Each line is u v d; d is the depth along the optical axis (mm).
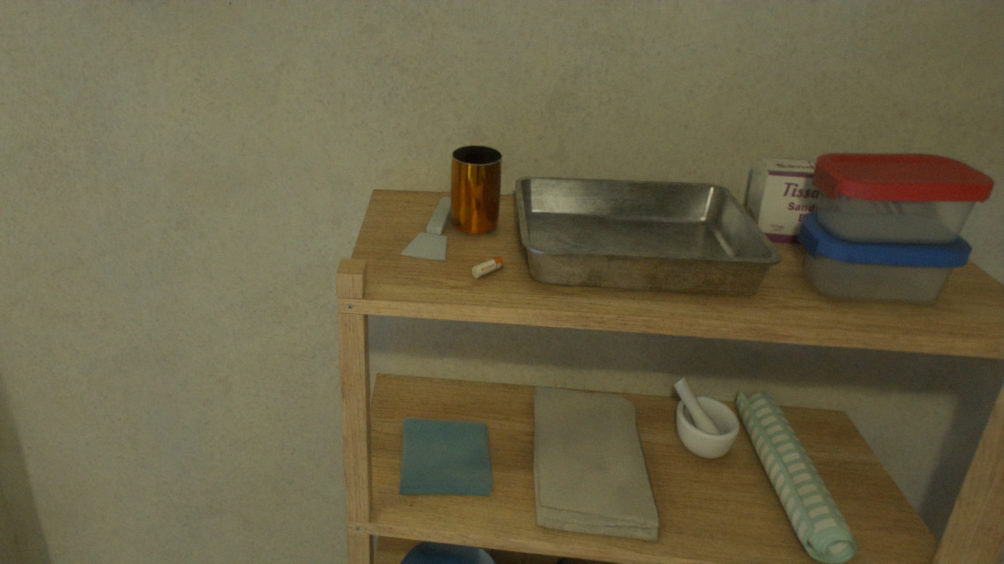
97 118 1207
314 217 1210
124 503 1560
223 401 1400
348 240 1216
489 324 1232
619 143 1074
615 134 1070
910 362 1129
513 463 1098
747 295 842
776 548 945
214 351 1356
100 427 1484
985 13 929
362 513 999
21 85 1207
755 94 1014
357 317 876
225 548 1560
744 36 987
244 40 1111
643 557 945
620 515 969
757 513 997
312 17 1080
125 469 1519
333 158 1163
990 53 946
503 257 948
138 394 1431
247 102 1150
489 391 1253
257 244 1249
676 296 849
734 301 835
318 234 1221
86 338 1398
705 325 801
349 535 1019
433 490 1049
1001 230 1030
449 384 1274
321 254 1235
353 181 1172
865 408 1173
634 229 1004
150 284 1321
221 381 1381
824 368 1158
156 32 1130
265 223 1231
